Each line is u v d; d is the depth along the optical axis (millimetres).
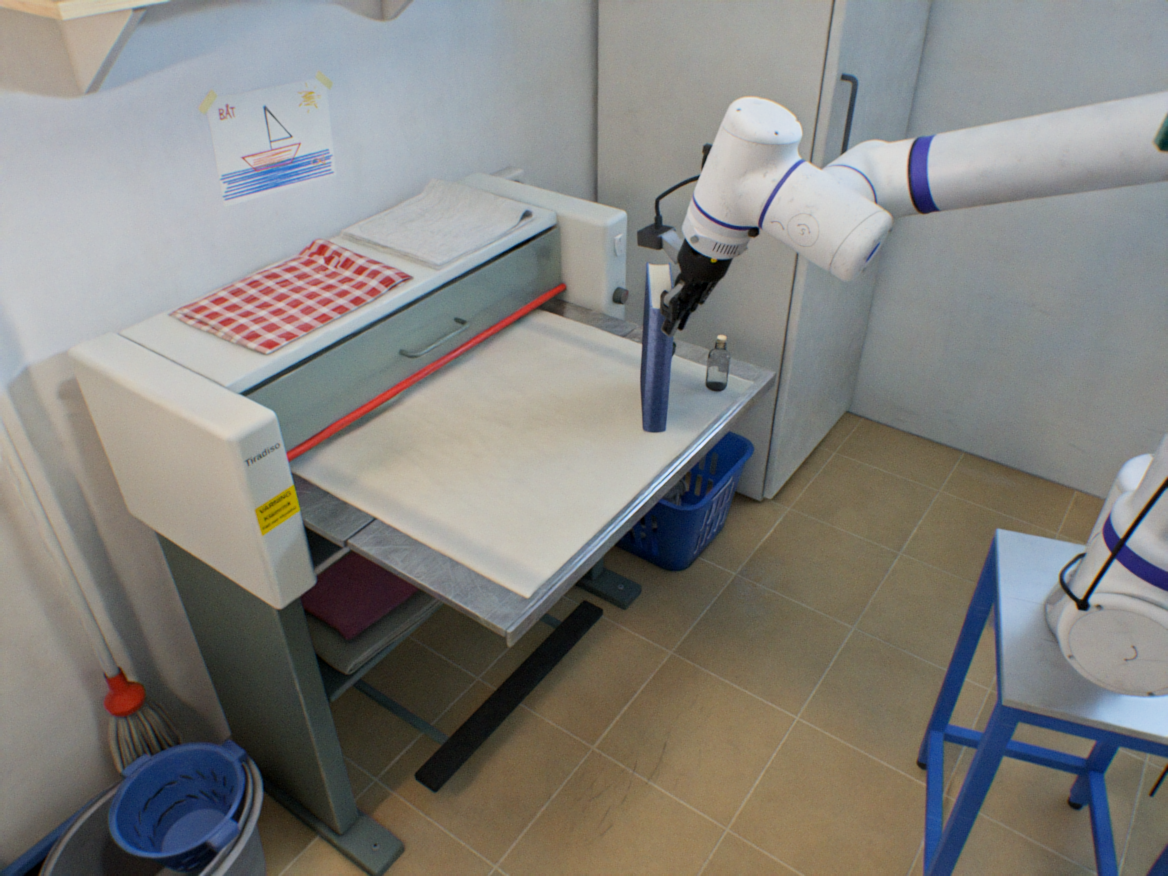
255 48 1508
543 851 1810
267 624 1473
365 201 1818
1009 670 1337
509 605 1213
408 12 1744
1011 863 1787
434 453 1484
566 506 1376
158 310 1526
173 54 1399
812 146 2044
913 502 2678
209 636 1676
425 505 1377
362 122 1744
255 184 1596
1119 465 2610
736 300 2358
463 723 1947
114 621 1668
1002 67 2293
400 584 1836
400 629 1766
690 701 2103
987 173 1114
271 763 1838
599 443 1504
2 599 1474
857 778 1940
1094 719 1268
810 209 1126
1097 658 1142
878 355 2889
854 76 1952
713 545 2531
